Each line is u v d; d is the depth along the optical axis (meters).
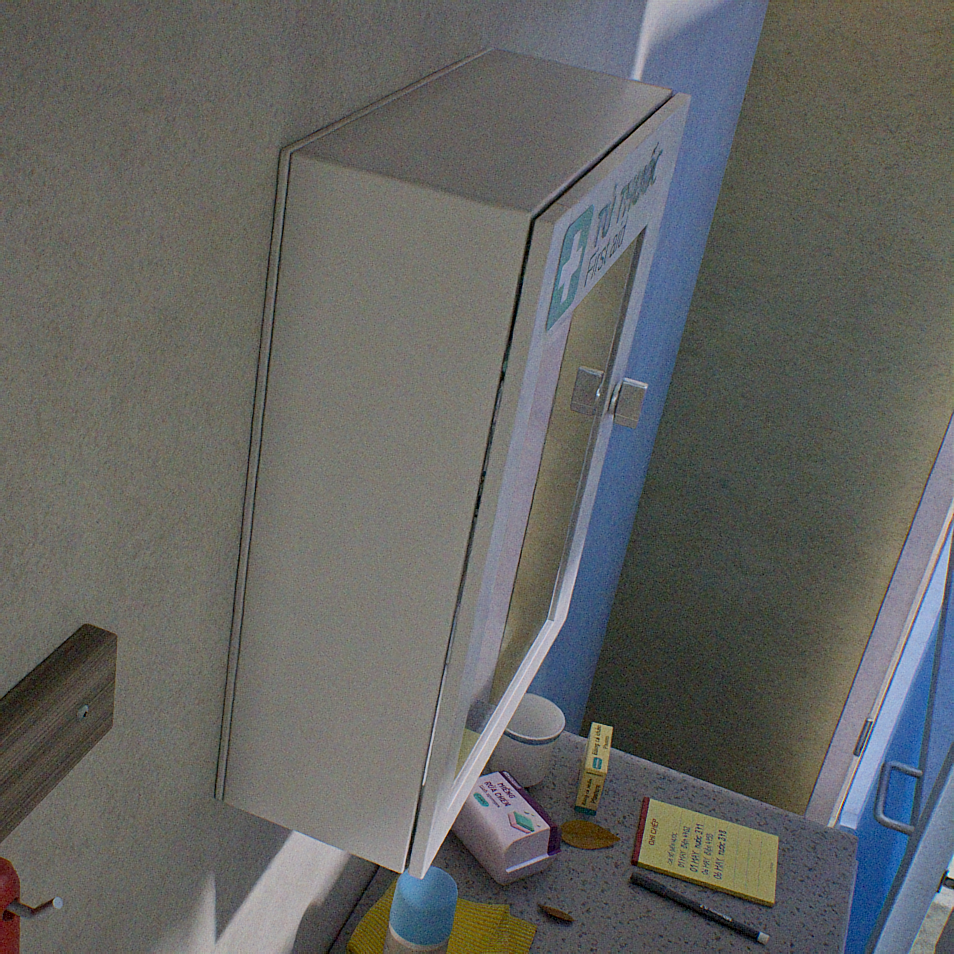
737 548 2.747
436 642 0.781
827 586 2.708
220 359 0.705
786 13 2.319
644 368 2.245
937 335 2.439
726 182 2.467
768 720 2.878
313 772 0.856
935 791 1.624
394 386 0.725
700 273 2.551
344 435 0.748
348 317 0.718
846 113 2.347
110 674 0.651
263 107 0.664
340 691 0.822
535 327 0.685
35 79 0.488
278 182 0.702
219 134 0.630
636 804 1.578
